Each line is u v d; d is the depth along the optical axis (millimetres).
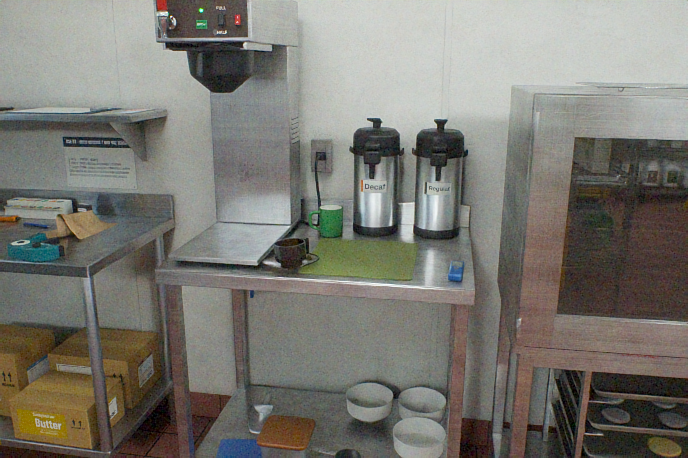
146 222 2272
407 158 2143
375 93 2102
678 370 1508
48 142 2364
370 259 1780
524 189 1467
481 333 2268
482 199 2136
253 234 1946
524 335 1492
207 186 2299
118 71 2239
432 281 1616
